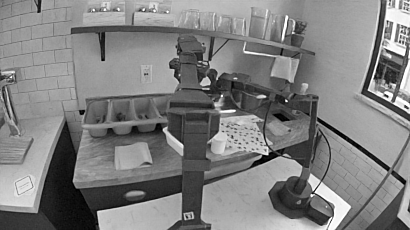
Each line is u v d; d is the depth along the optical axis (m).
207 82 1.282
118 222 0.480
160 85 1.145
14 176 0.433
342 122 1.152
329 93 1.248
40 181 0.484
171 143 0.827
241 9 1.129
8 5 0.481
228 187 0.703
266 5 1.187
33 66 0.723
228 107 1.341
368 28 0.853
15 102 0.727
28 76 0.726
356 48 0.979
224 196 0.658
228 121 1.120
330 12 1.111
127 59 0.982
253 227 0.535
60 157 0.761
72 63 0.840
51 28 0.696
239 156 0.855
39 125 0.769
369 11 0.808
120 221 0.485
